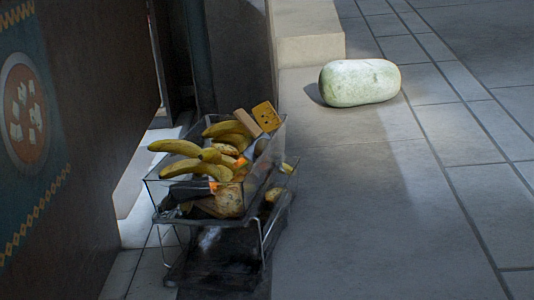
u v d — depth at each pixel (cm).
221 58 268.0
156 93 267.9
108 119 200.3
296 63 351.4
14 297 123.7
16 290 124.7
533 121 251.2
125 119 219.0
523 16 407.1
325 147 247.3
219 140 195.9
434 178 214.9
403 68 330.6
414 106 278.7
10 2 132.3
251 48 266.2
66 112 158.3
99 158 180.2
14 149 128.7
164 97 276.9
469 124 254.5
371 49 369.9
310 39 346.4
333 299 160.2
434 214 193.4
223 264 179.4
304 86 318.9
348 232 188.6
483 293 156.7
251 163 179.5
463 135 245.2
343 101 277.0
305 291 164.3
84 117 170.8
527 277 160.9
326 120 273.4
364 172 224.1
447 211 194.3
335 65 277.1
